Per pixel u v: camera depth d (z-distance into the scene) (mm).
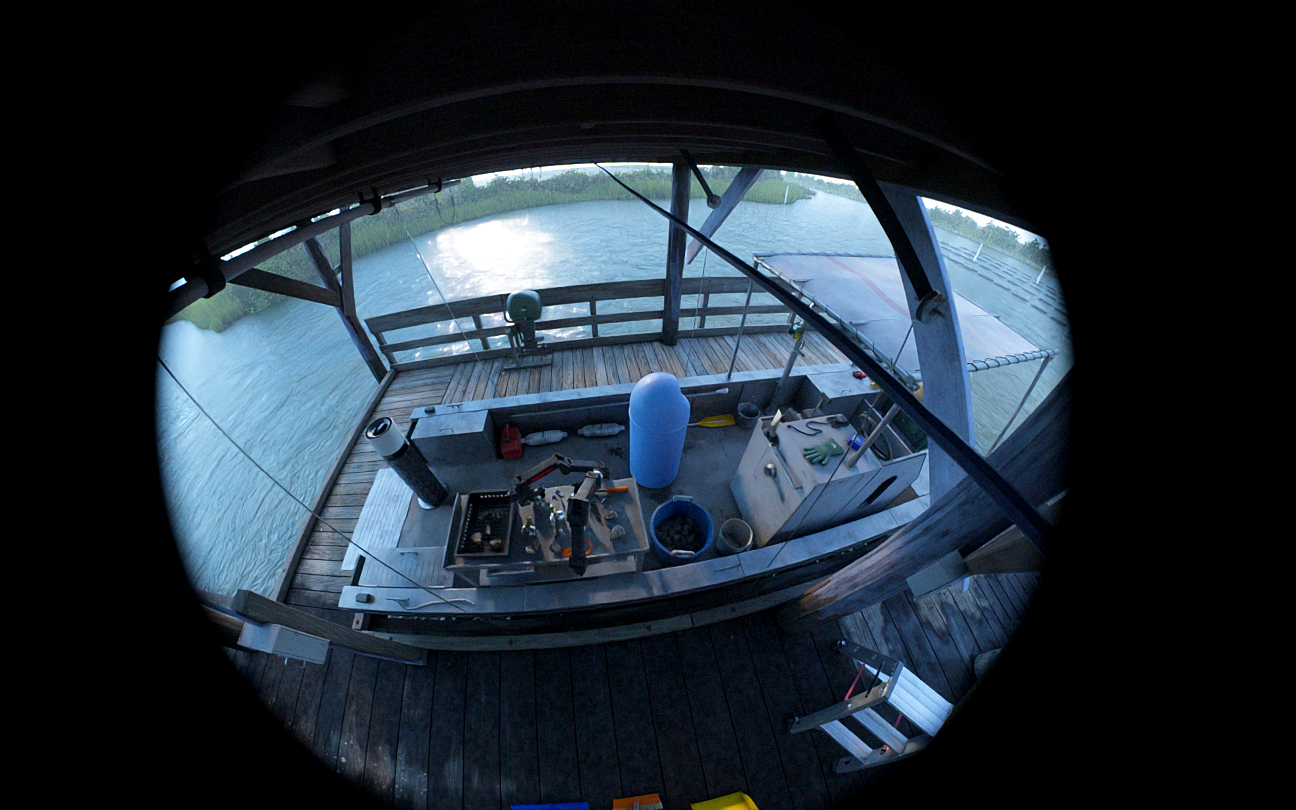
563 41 194
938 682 1241
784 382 2959
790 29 187
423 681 1521
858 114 258
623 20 185
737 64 216
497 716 1416
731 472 2734
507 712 1439
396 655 1391
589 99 470
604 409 3054
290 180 433
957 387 835
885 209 551
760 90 246
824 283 1764
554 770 1208
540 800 1080
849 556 2125
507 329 3751
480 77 205
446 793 1046
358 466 2860
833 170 901
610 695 1571
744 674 1565
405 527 2371
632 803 1040
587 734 1364
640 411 2086
